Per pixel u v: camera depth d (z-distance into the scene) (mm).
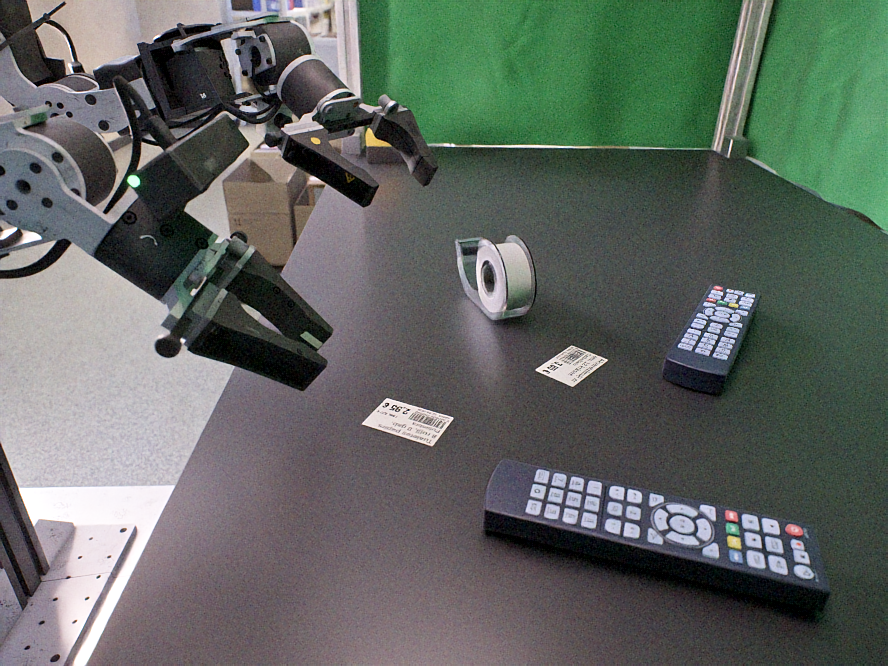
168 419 1815
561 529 356
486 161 1192
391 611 330
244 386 513
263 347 405
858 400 510
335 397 501
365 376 529
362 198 579
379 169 1127
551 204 961
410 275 716
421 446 450
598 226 875
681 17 1208
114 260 377
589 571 355
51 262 388
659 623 327
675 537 349
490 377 531
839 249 812
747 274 735
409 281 701
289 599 336
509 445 452
